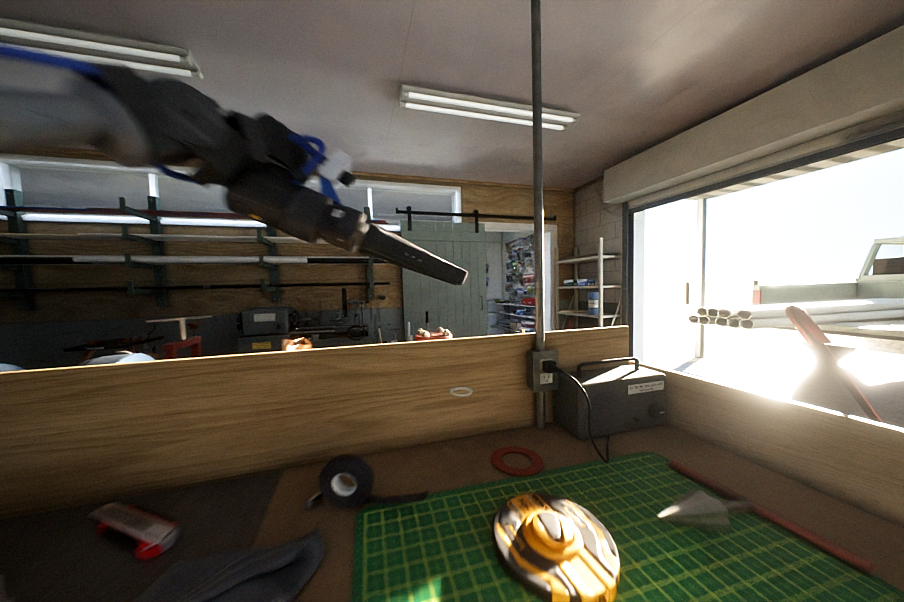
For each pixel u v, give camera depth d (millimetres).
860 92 1423
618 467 555
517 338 718
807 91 1587
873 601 314
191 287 2399
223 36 1373
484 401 702
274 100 1839
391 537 411
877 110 1423
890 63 1340
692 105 2001
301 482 539
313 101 1859
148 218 2408
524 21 1334
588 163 2916
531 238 4414
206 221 2629
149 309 2562
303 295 2894
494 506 464
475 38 1419
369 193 3059
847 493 469
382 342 2853
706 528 389
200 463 548
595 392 656
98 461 506
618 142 2499
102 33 1341
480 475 546
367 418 628
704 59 1590
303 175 284
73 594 344
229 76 1626
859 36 1464
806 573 346
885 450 433
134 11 1241
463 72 1641
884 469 435
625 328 809
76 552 400
